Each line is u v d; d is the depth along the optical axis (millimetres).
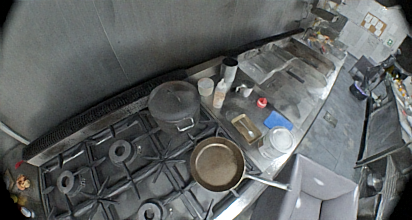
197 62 1151
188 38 911
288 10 1473
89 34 505
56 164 571
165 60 921
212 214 516
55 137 527
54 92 534
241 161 628
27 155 423
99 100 776
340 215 580
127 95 741
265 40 1351
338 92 2416
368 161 1159
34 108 480
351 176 1298
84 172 600
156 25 702
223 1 852
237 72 1165
